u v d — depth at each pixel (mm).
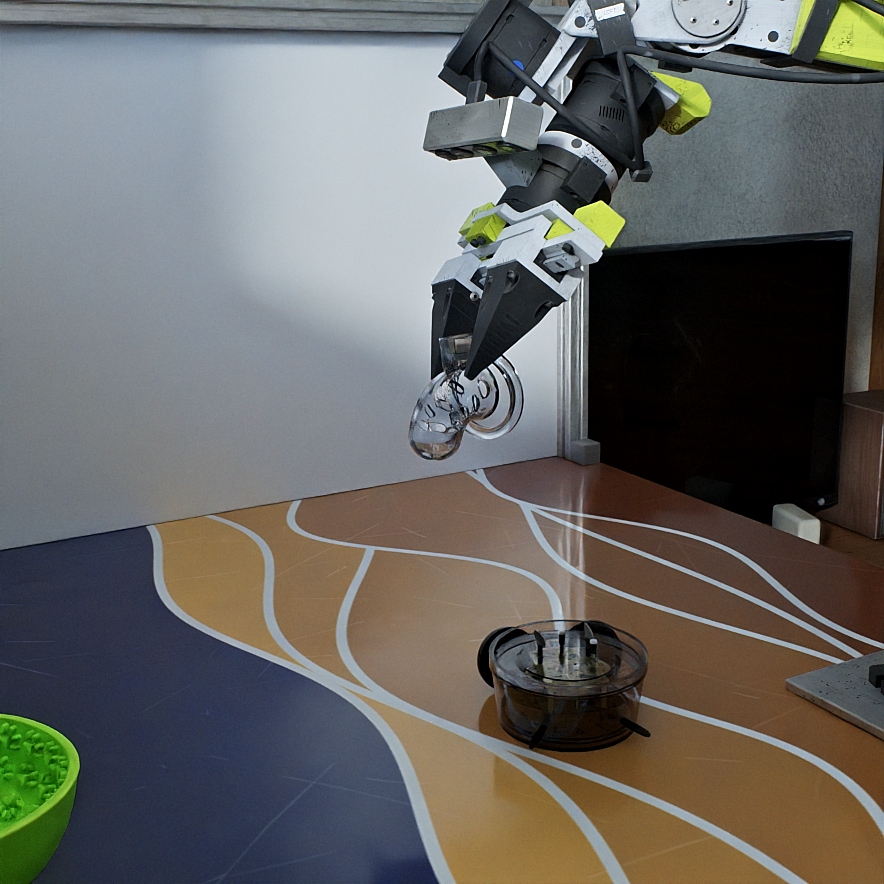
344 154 1392
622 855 732
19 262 1248
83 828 774
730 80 2293
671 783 811
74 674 996
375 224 1428
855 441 2248
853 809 776
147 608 1131
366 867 726
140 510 1364
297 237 1386
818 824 760
